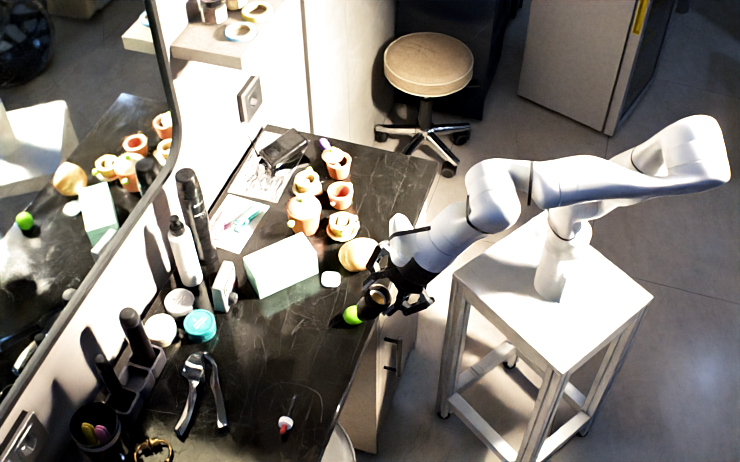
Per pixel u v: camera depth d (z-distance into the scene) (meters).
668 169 1.116
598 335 1.648
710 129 1.072
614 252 2.686
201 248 1.573
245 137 1.846
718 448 2.181
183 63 1.462
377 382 1.873
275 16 1.461
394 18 2.888
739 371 2.356
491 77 3.123
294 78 2.064
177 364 1.458
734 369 2.362
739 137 3.103
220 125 1.695
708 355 2.399
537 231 1.846
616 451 2.185
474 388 2.330
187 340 1.494
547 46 2.981
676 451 2.179
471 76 2.691
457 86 2.625
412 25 2.893
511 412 2.275
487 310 1.720
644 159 1.206
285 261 1.541
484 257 1.793
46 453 1.301
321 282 1.583
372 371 1.826
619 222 2.780
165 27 1.362
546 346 1.631
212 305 1.551
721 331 2.460
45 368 1.247
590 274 1.759
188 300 1.522
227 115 1.717
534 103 3.226
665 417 2.255
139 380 1.426
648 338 2.446
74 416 1.277
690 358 2.392
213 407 1.398
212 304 1.552
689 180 1.072
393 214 1.716
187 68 1.483
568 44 2.912
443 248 1.177
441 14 2.815
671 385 2.328
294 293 1.572
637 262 2.656
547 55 3.009
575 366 1.628
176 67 1.440
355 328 1.516
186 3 1.411
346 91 2.524
